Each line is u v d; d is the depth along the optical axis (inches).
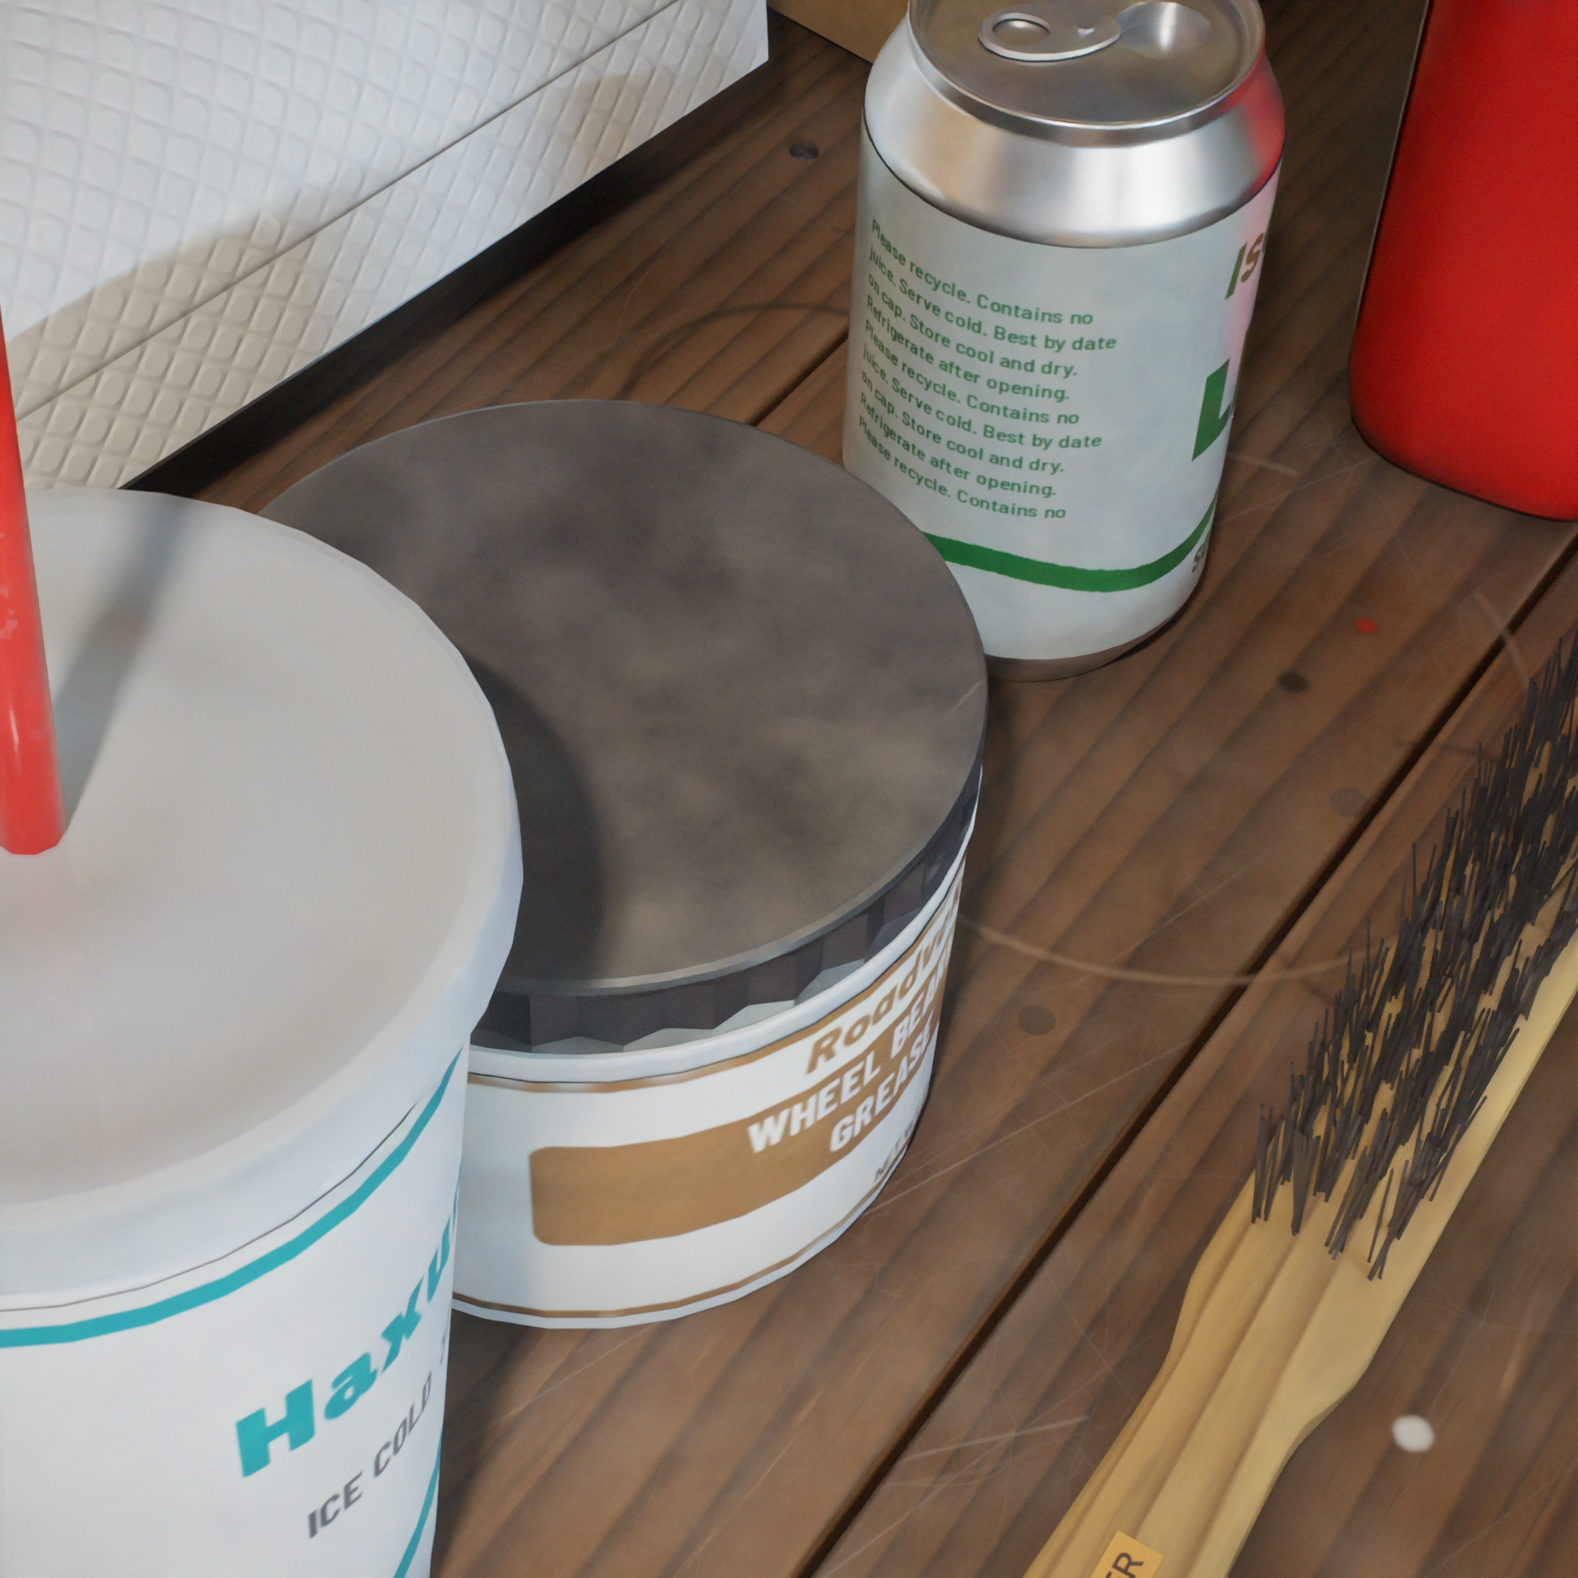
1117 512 20.19
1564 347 21.55
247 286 20.68
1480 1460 17.81
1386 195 22.18
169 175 20.01
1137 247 18.51
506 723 16.63
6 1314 11.77
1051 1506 17.51
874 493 17.92
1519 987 18.52
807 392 23.70
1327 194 25.51
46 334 19.58
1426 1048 17.89
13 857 12.19
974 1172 18.99
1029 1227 18.74
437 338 23.96
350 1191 12.28
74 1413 12.49
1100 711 21.59
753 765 16.49
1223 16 19.05
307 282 21.10
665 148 25.63
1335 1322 17.70
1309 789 21.17
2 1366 12.10
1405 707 21.71
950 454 19.95
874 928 16.25
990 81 18.54
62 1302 11.77
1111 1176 19.01
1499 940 18.83
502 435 18.13
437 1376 14.91
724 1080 16.35
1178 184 18.42
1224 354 19.76
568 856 16.03
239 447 23.07
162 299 20.19
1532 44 20.11
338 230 21.12
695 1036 15.92
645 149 25.61
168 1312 12.06
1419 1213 18.23
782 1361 18.07
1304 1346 17.58
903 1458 17.68
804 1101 16.92
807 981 16.10
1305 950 20.22
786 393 23.83
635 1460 17.61
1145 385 19.40
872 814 16.28
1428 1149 17.46
